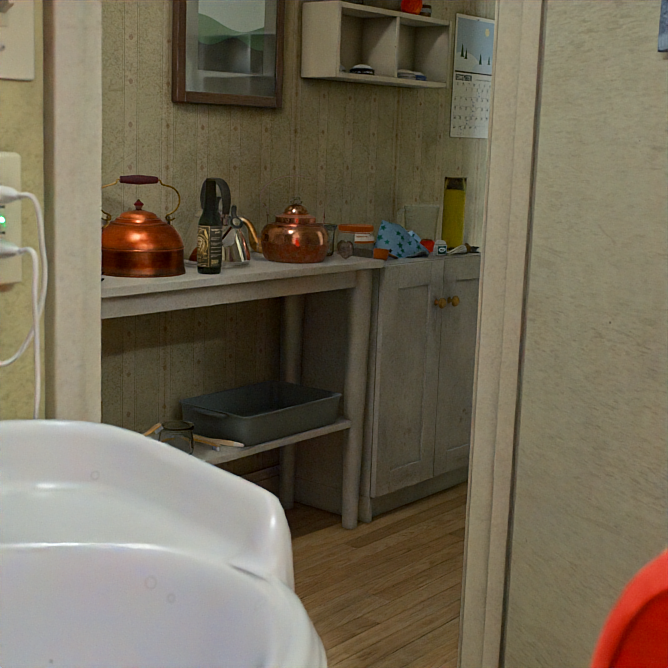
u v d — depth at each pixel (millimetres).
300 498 3594
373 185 3782
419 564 3114
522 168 1827
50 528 878
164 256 2700
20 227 1024
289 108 3413
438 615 2783
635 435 1548
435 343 3548
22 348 1003
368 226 3443
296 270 2973
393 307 3348
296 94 3428
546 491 1775
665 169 1473
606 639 391
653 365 1507
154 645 828
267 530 823
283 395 3407
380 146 3783
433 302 3509
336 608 2803
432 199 4060
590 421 1653
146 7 2939
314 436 3188
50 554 846
